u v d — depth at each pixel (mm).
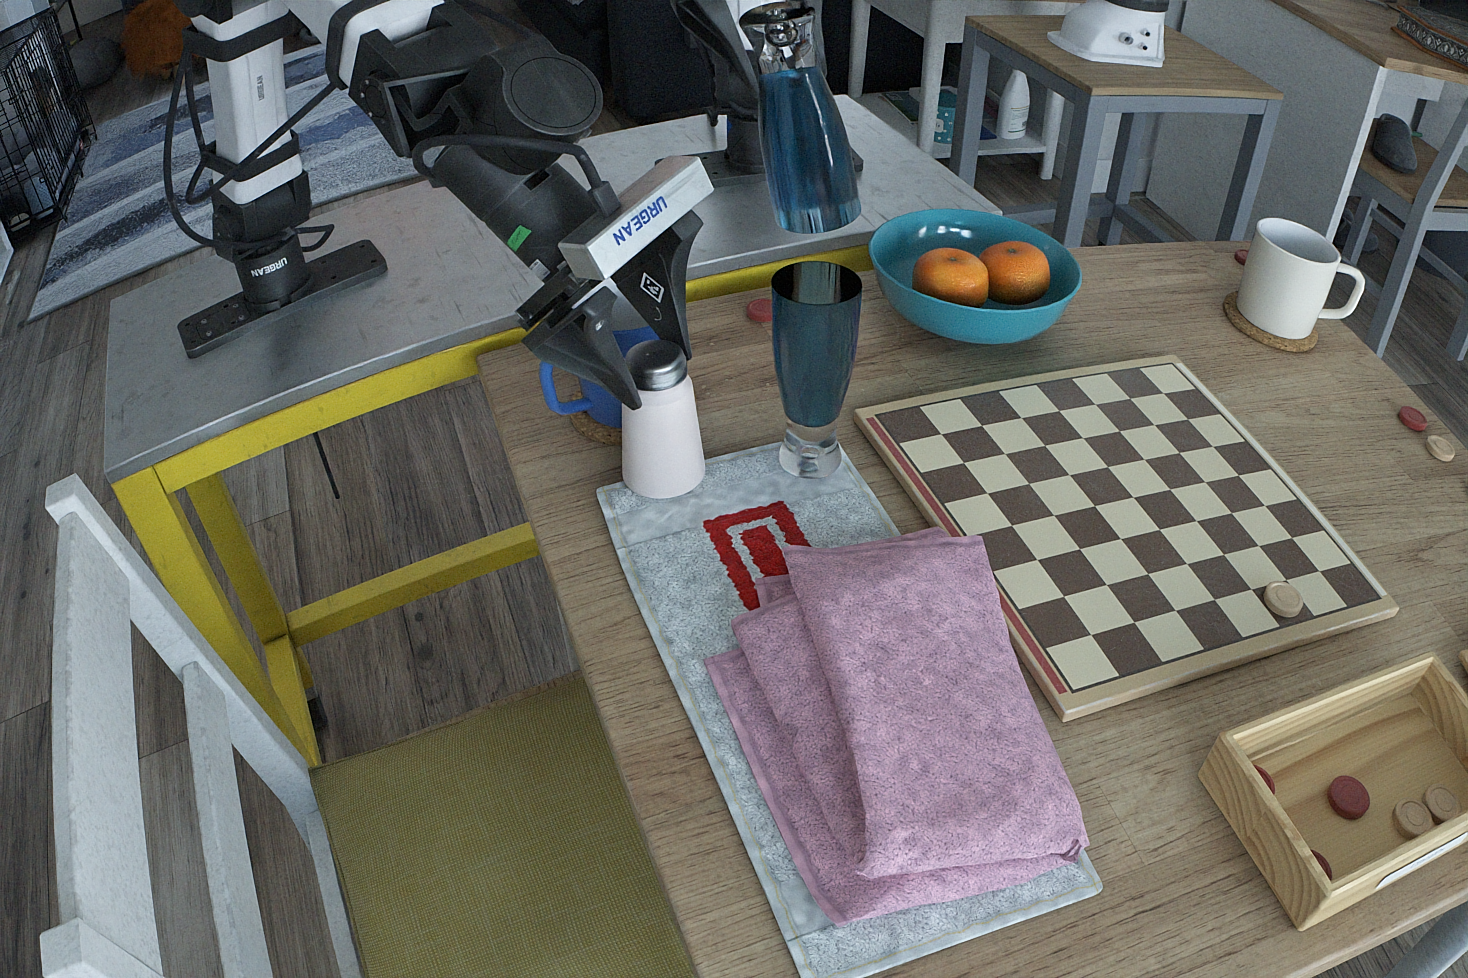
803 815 621
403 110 494
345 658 1625
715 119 928
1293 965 592
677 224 559
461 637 1639
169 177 622
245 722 863
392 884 887
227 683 821
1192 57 1551
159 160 2611
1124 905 609
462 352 849
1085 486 746
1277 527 736
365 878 895
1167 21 1909
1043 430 774
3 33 2208
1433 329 2162
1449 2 1659
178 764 1541
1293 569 717
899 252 853
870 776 595
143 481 795
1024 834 587
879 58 2404
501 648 1628
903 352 832
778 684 644
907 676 632
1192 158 2119
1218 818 635
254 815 1499
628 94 2326
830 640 640
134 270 2248
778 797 628
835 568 678
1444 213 1687
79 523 619
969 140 1808
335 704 1585
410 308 846
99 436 1929
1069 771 648
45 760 1550
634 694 671
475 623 1651
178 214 651
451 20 489
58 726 535
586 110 479
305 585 1698
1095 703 658
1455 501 783
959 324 786
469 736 955
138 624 725
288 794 962
